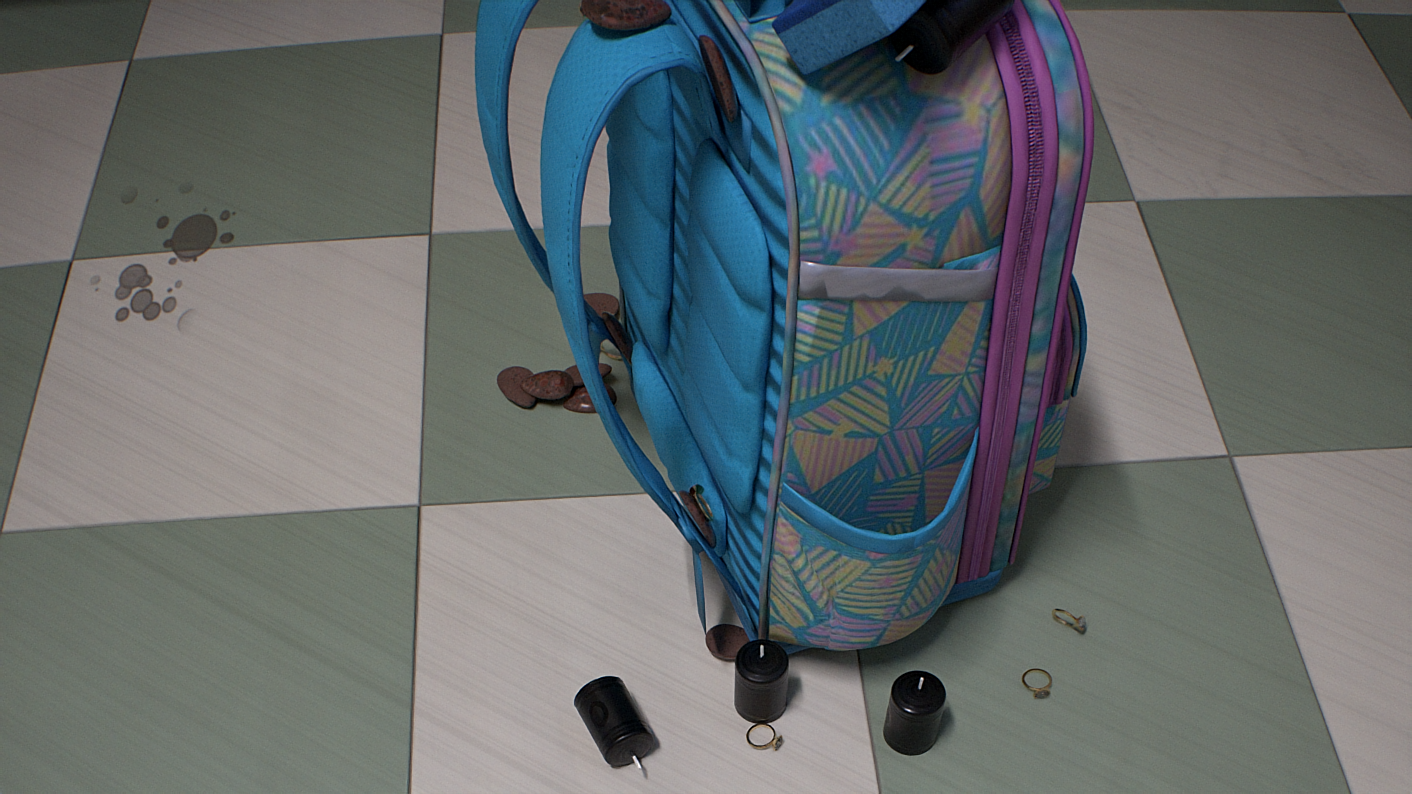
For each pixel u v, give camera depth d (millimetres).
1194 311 1102
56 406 1037
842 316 674
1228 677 921
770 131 612
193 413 1034
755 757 886
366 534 976
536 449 1019
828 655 927
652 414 905
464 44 1280
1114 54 1285
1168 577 964
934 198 636
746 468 773
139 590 948
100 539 971
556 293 697
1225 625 943
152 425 1027
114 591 947
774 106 599
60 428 1025
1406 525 992
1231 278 1124
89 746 884
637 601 949
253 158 1191
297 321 1085
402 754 883
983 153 630
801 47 579
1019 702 909
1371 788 880
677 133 739
